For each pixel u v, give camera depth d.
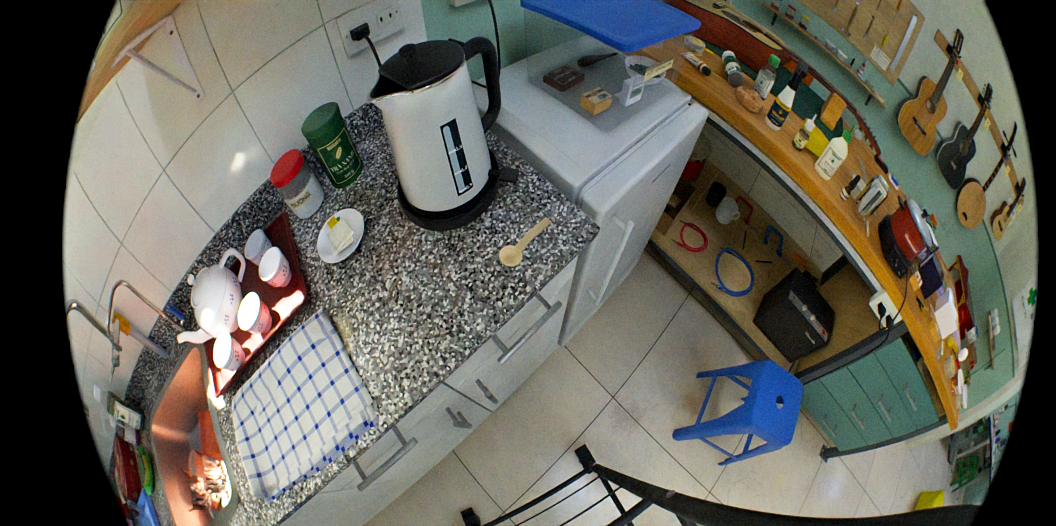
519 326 0.568
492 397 0.582
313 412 0.303
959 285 0.718
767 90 0.679
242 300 0.348
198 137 0.241
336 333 0.358
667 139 0.605
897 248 0.430
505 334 0.533
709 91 0.692
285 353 0.315
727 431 0.778
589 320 1.282
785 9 1.331
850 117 1.345
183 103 0.183
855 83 1.181
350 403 0.319
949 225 0.774
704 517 0.234
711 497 0.914
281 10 0.265
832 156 0.526
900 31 0.636
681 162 0.766
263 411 0.283
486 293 0.416
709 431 0.851
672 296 1.352
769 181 1.808
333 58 0.403
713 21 0.809
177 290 0.278
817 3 1.093
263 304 0.335
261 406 0.284
